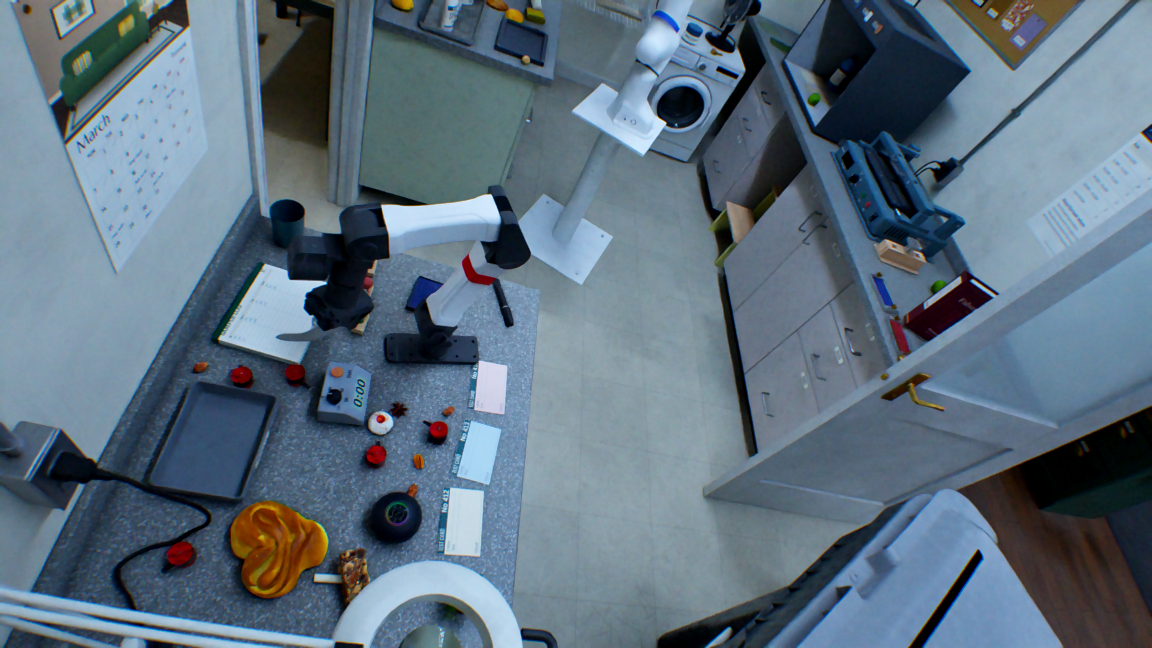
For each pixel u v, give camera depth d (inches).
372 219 32.06
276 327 42.63
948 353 54.79
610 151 93.08
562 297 103.08
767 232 107.26
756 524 89.60
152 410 36.12
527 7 89.51
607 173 131.83
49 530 27.66
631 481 85.85
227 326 41.15
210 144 36.67
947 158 99.10
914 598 35.67
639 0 134.60
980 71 95.74
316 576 34.07
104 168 25.50
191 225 37.09
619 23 139.39
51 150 21.59
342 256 32.31
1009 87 89.29
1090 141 74.46
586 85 152.99
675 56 123.83
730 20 125.76
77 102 22.26
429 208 33.57
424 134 87.17
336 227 93.21
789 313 94.60
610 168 133.53
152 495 33.46
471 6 82.46
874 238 86.33
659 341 105.72
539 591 71.22
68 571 29.01
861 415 65.61
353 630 19.71
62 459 24.08
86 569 29.90
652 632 73.31
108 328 29.65
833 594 38.14
